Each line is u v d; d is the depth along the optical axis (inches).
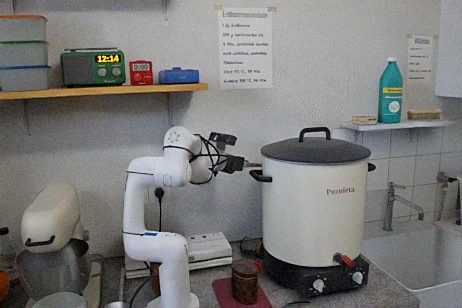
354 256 46.06
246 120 57.76
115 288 48.23
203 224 59.71
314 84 59.43
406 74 63.59
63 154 51.71
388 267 64.90
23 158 50.38
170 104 53.99
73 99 50.48
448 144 69.49
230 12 53.39
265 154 45.72
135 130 53.66
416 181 69.30
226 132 57.34
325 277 44.18
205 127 56.30
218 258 53.34
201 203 58.83
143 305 44.53
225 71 55.13
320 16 57.17
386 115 58.52
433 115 62.76
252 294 43.89
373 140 64.69
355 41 59.66
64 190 45.13
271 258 48.27
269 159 45.42
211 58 54.24
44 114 49.88
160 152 55.33
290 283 46.59
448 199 72.57
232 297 45.77
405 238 64.84
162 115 54.21
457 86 60.93
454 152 70.34
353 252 45.74
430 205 71.60
